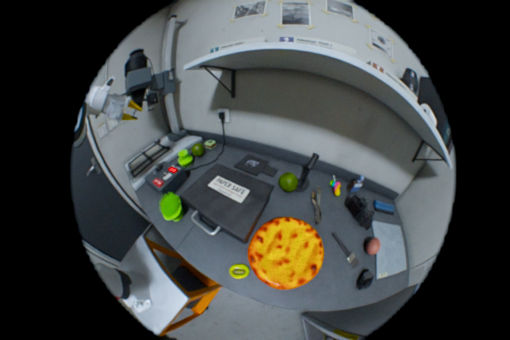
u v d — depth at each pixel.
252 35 0.234
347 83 0.246
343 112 0.337
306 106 0.391
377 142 0.323
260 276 0.190
